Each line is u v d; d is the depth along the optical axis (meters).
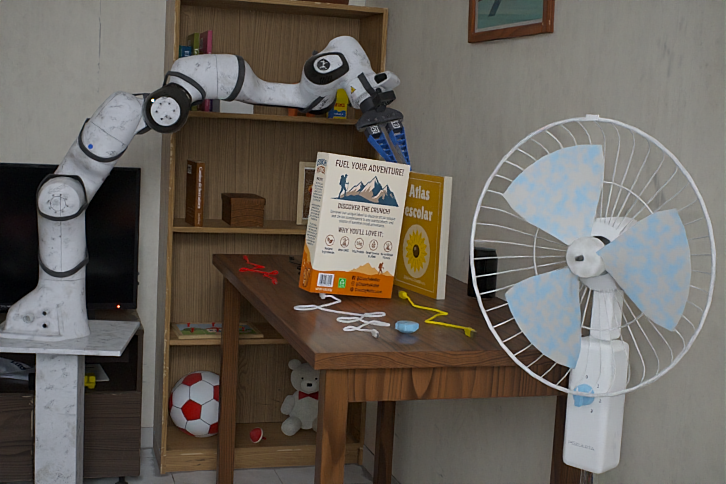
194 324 3.404
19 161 3.256
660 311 1.423
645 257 1.422
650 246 1.413
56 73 3.253
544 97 2.219
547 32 2.180
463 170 2.650
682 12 1.732
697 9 1.692
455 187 2.701
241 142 3.442
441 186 2.320
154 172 3.381
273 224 3.369
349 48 2.559
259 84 2.579
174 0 3.078
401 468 3.075
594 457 1.536
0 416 2.933
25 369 3.198
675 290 1.400
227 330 2.860
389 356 1.797
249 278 2.497
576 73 2.084
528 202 1.544
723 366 1.611
